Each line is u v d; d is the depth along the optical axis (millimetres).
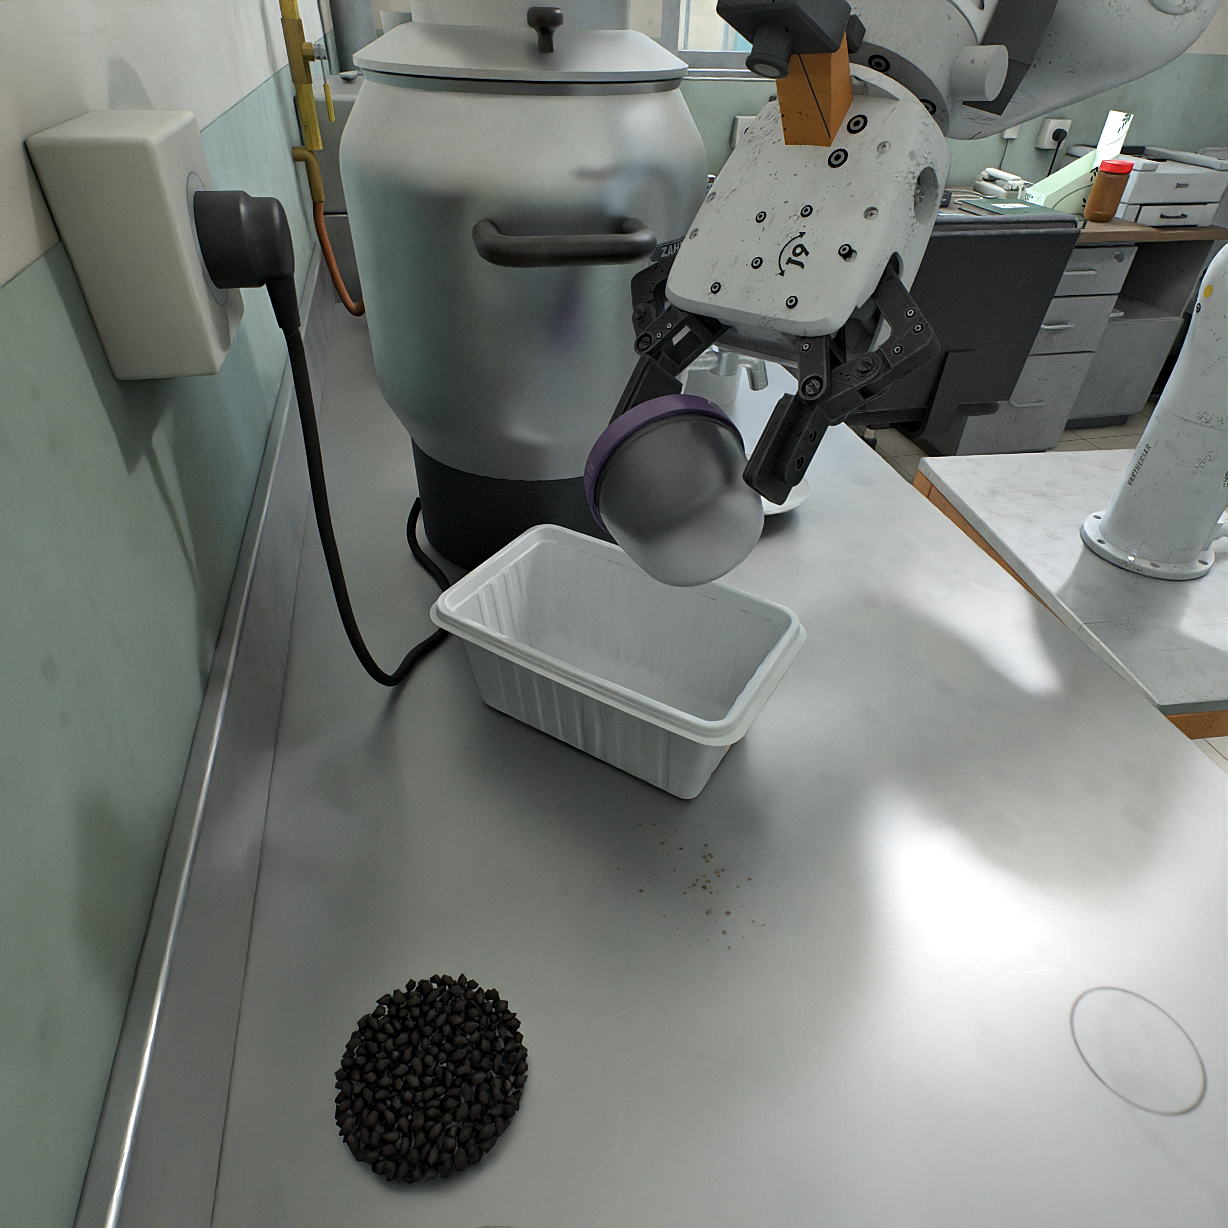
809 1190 287
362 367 907
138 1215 222
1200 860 406
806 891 385
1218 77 2694
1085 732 476
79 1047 223
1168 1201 288
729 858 398
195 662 362
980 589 592
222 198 310
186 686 346
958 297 1695
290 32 857
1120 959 362
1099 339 2449
